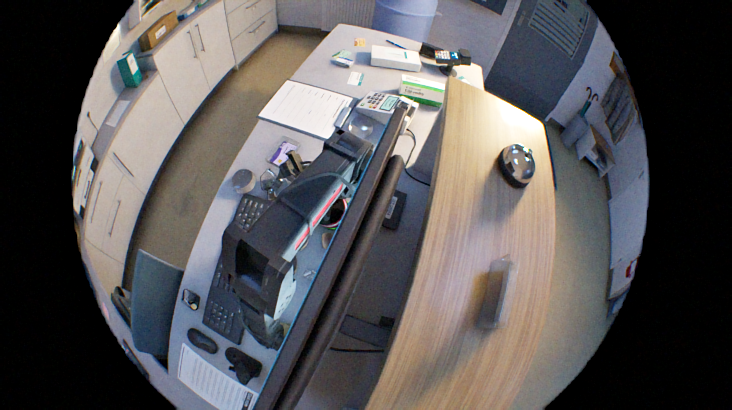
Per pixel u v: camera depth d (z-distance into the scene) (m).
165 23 0.887
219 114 1.771
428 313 0.290
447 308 0.294
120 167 0.922
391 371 0.249
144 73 1.008
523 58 1.739
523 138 0.455
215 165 1.563
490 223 0.357
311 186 0.321
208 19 1.251
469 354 0.260
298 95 0.913
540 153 0.444
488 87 2.248
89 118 0.568
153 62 0.949
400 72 1.039
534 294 0.303
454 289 0.307
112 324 0.301
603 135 1.735
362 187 0.267
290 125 0.844
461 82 0.507
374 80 0.993
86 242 0.475
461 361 0.255
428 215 0.357
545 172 0.421
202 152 1.599
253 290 0.263
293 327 0.196
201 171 1.530
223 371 0.450
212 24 1.334
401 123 0.313
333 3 1.889
